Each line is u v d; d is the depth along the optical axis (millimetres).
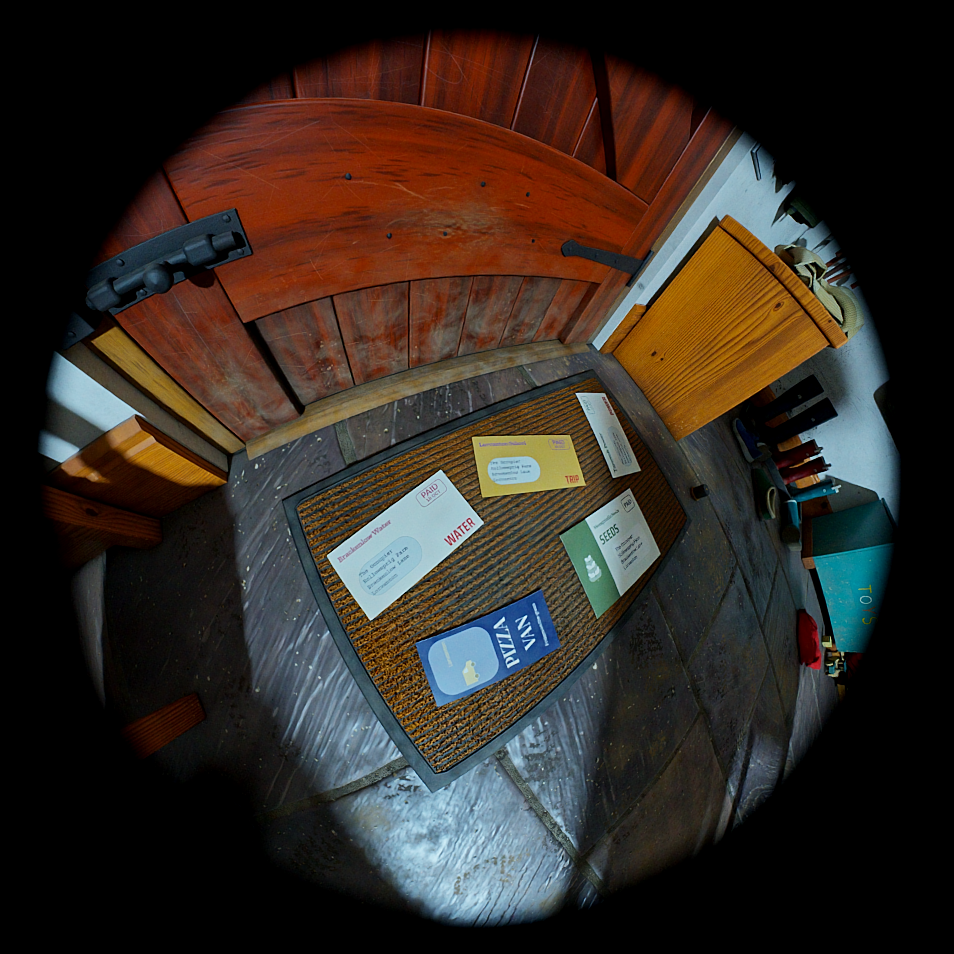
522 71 85
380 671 261
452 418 432
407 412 417
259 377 248
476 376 484
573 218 249
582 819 207
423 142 122
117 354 104
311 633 262
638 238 315
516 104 115
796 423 618
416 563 322
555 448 446
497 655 297
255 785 151
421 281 284
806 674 403
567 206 228
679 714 303
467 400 455
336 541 310
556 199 215
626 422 536
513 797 219
